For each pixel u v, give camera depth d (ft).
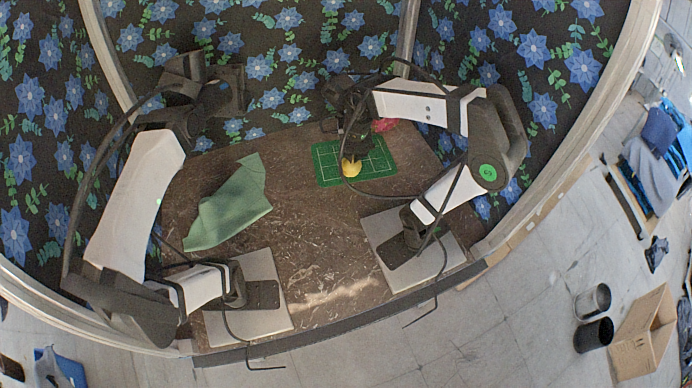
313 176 2.624
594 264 4.472
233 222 2.290
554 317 3.902
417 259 2.104
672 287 3.505
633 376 2.151
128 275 0.638
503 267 4.597
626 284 4.025
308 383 3.452
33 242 0.562
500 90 1.025
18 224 0.466
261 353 1.695
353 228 2.319
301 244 2.220
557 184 1.368
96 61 1.275
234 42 1.965
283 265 2.108
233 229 2.238
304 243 2.226
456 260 2.096
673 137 2.997
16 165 0.481
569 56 1.021
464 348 3.763
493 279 4.467
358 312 1.911
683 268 3.735
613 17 0.619
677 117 3.073
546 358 3.441
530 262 4.628
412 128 3.057
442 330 3.973
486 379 3.392
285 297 1.957
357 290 2.011
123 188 0.733
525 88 1.444
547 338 3.675
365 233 2.279
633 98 11.120
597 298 3.749
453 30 1.877
